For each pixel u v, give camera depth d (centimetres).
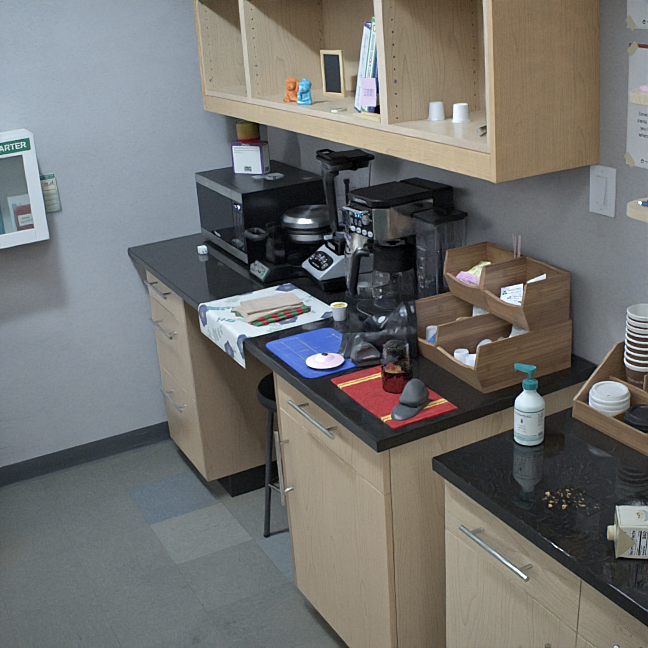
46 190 348.9
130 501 359.9
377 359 245.8
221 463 350.7
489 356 219.4
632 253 212.2
